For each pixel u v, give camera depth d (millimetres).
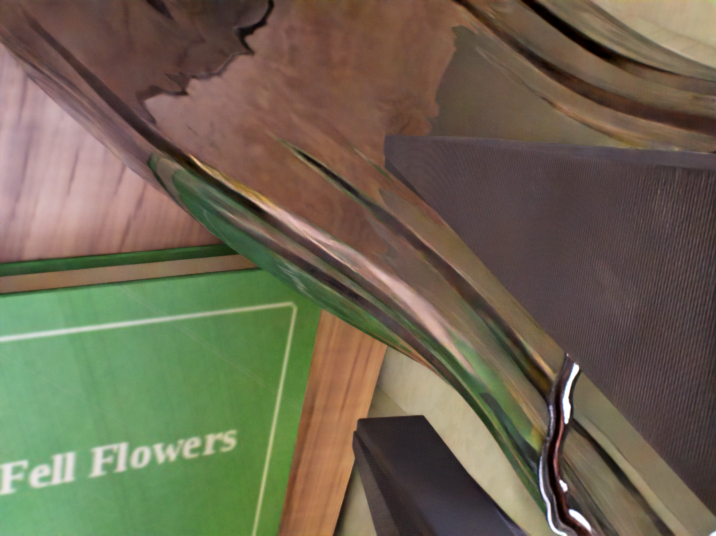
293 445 382
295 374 368
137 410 342
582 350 89
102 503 351
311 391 401
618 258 83
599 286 86
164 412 347
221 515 379
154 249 341
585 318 88
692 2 339
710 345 71
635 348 80
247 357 355
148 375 338
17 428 322
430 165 127
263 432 372
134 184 328
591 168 88
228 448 368
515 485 405
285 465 384
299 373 369
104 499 350
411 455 151
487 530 135
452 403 421
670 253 76
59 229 322
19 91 298
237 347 351
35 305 308
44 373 319
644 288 79
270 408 369
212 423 359
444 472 147
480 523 137
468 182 115
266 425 372
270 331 355
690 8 339
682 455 74
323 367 399
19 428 323
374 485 148
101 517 353
